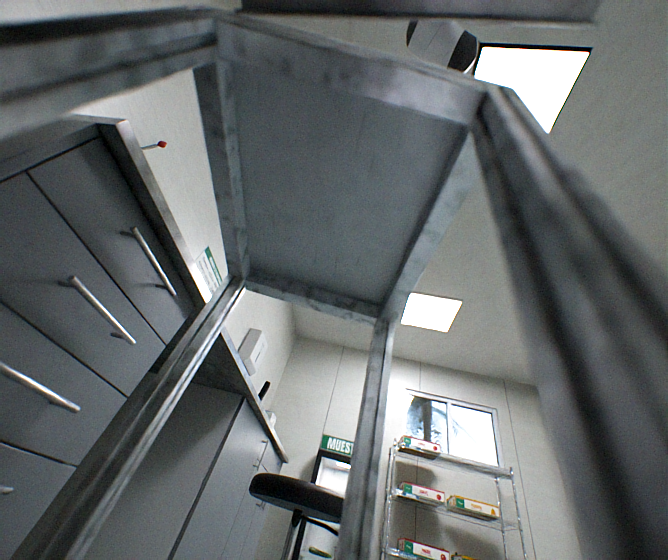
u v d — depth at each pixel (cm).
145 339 70.1
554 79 165.3
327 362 412.7
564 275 12.0
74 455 57.1
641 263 12.1
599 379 9.2
